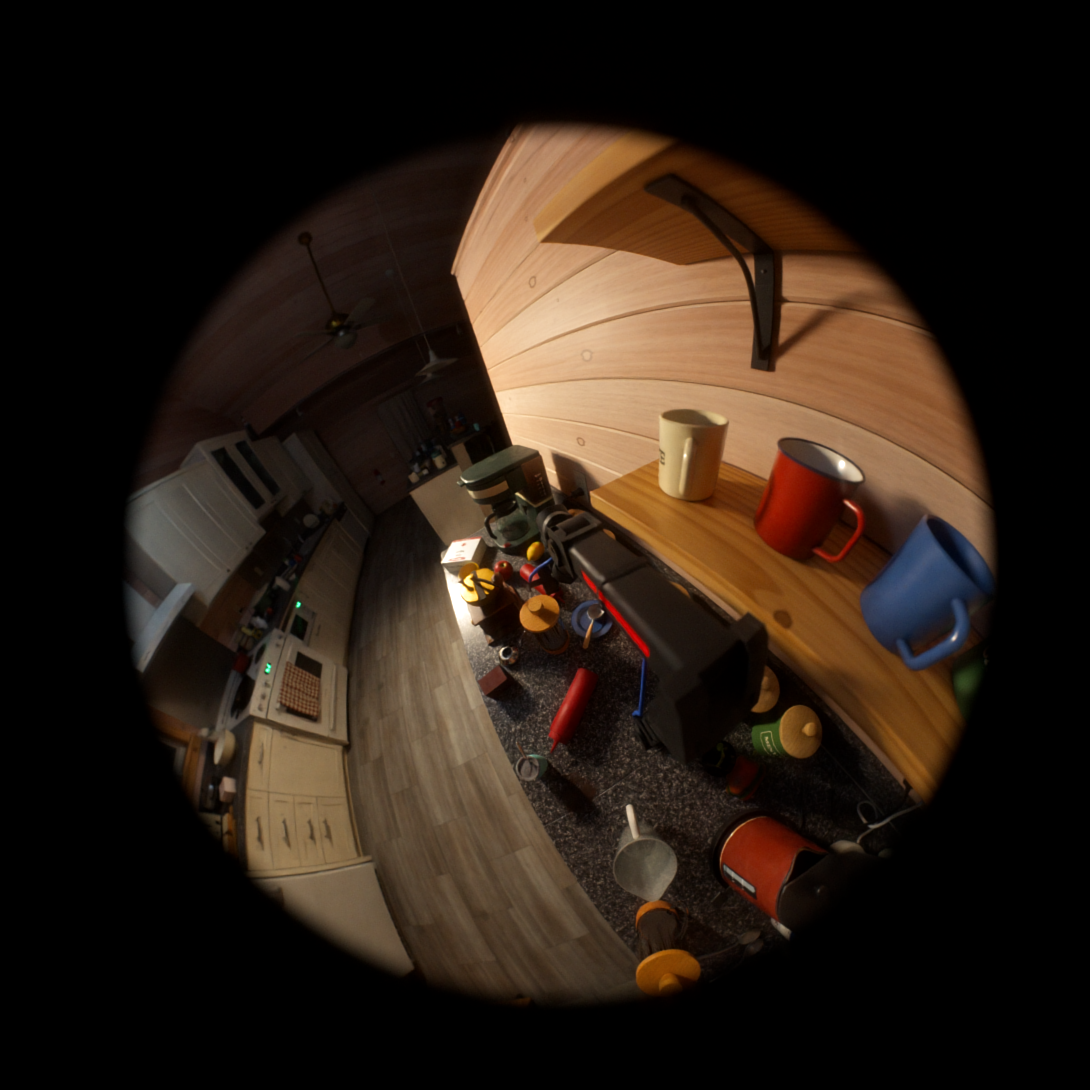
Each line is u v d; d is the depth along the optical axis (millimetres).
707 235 72
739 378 203
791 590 148
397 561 2799
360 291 1120
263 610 1197
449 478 2133
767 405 194
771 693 299
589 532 272
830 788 184
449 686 1487
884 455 95
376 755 1148
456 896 508
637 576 194
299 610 1394
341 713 1277
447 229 920
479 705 1359
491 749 1150
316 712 1014
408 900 437
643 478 309
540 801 359
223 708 519
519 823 832
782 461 137
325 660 1421
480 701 1378
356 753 1154
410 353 2626
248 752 418
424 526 3263
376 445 3615
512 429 1067
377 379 2704
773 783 255
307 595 1598
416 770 1077
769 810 221
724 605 460
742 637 116
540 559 856
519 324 493
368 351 1861
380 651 1820
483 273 421
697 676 111
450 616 1939
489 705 533
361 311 930
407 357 2672
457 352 3258
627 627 186
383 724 1322
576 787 370
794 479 129
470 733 1234
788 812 200
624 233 89
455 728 1267
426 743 1208
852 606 116
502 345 643
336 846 497
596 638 604
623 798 336
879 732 56
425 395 3599
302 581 1588
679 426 195
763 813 216
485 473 681
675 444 213
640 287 209
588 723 462
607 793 350
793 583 151
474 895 523
